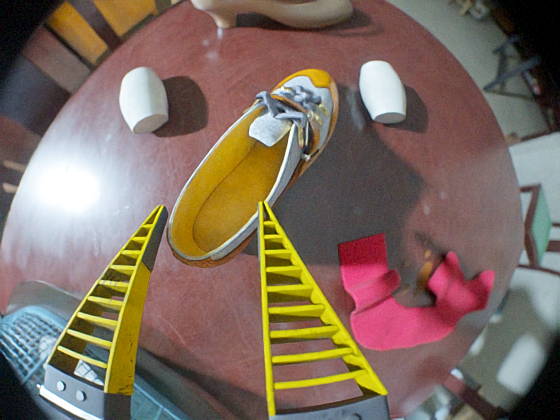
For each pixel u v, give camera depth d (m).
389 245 0.241
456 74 0.258
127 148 0.223
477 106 0.260
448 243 0.248
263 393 0.229
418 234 0.244
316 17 0.218
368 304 0.209
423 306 0.245
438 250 0.247
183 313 0.225
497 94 1.144
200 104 0.229
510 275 0.262
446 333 0.245
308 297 0.089
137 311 0.077
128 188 0.222
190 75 0.229
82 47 0.689
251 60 0.234
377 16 0.249
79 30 0.574
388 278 0.212
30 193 0.207
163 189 0.226
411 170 0.245
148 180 0.224
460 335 0.251
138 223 0.223
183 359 0.223
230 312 0.229
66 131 0.214
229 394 0.226
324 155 0.237
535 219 0.633
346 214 0.238
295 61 0.237
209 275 0.228
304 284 0.091
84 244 0.216
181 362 0.223
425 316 0.238
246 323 0.230
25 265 0.203
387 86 0.199
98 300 0.068
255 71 0.234
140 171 0.224
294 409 0.056
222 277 0.229
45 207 0.210
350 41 0.243
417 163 0.246
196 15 0.229
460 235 0.250
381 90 0.202
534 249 0.637
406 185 0.244
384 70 0.200
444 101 0.252
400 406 0.243
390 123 0.244
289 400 0.231
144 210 0.224
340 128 0.239
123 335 0.063
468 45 1.136
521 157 0.753
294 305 0.233
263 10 0.200
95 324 0.066
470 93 0.259
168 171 0.226
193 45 0.229
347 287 0.228
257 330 0.230
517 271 0.872
